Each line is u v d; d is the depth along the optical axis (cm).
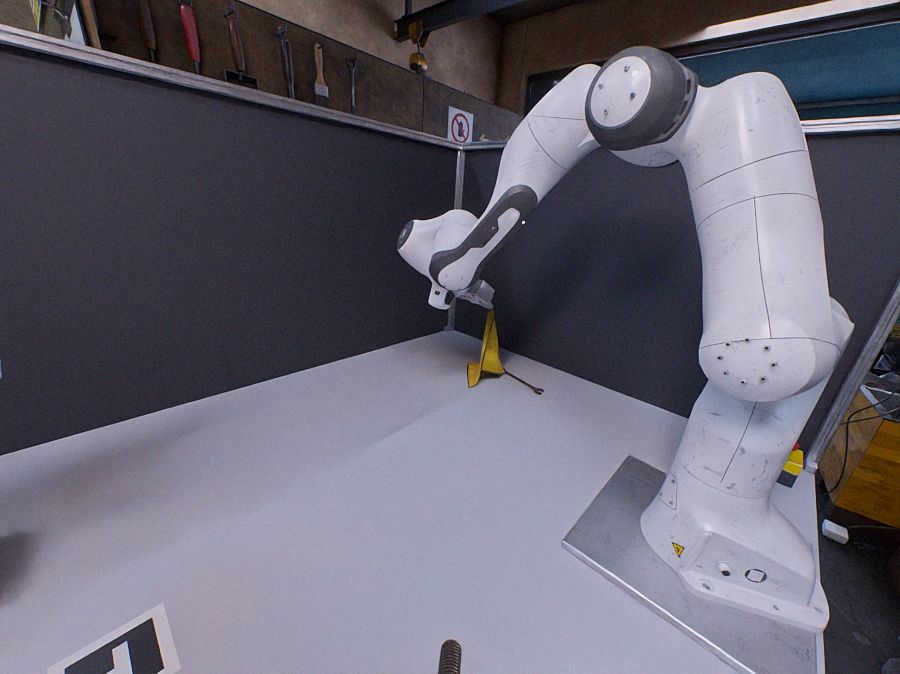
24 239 57.4
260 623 41.2
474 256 65.1
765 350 33.1
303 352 98.9
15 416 62.4
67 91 56.1
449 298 83.0
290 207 85.3
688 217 81.2
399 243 75.5
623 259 92.7
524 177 56.4
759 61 373.4
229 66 111.8
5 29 49.5
